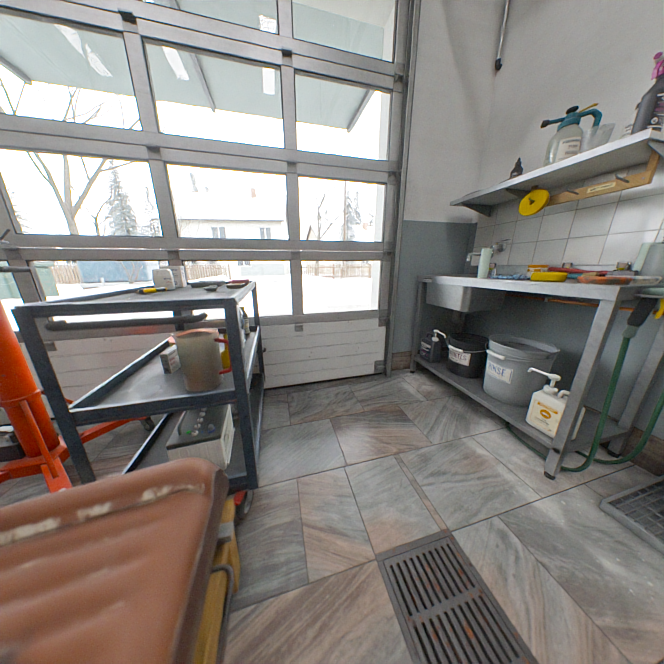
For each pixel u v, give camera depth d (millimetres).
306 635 556
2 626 283
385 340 1857
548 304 1313
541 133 1288
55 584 320
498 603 607
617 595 620
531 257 1377
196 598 339
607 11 1015
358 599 616
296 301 1526
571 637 550
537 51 1279
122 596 298
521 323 1465
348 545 735
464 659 521
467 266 1841
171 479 438
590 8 1066
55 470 828
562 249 1228
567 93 1167
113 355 1329
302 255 1454
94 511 408
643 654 526
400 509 842
